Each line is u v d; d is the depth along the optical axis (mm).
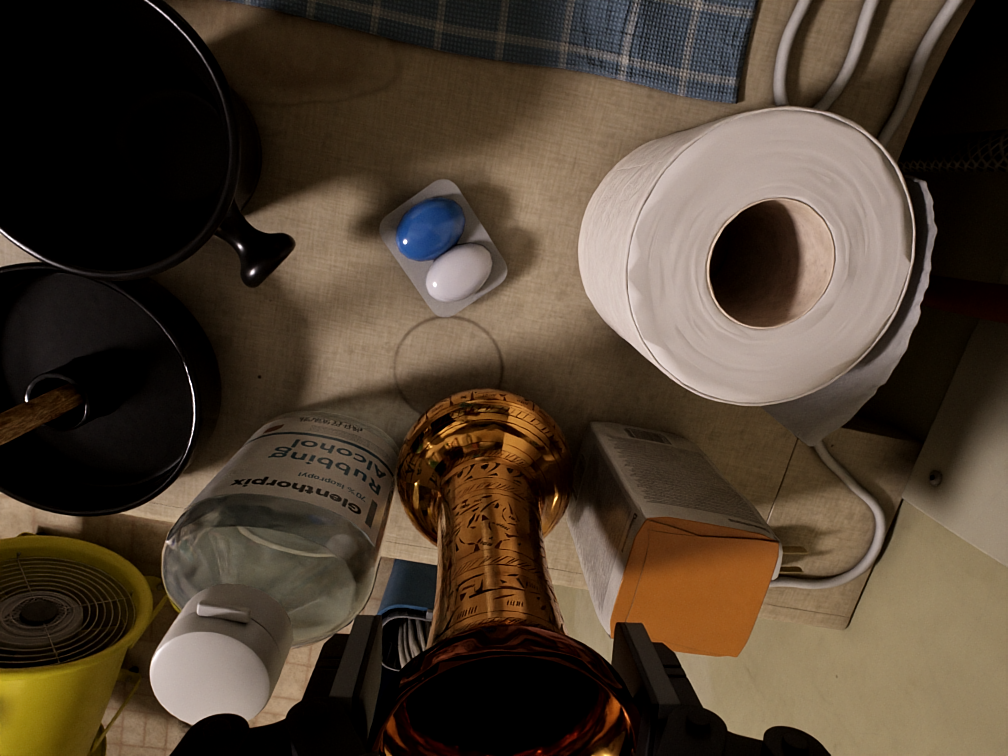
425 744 174
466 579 196
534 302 326
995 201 348
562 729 181
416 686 147
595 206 295
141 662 1465
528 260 320
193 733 127
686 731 134
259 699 185
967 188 367
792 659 441
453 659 145
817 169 220
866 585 385
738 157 218
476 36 288
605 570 267
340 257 317
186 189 298
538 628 152
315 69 292
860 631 382
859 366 256
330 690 149
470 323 328
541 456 289
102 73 263
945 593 330
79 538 1367
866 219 225
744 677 495
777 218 258
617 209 251
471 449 280
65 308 312
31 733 1077
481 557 206
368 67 292
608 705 166
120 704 1497
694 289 230
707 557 246
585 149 306
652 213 222
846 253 228
